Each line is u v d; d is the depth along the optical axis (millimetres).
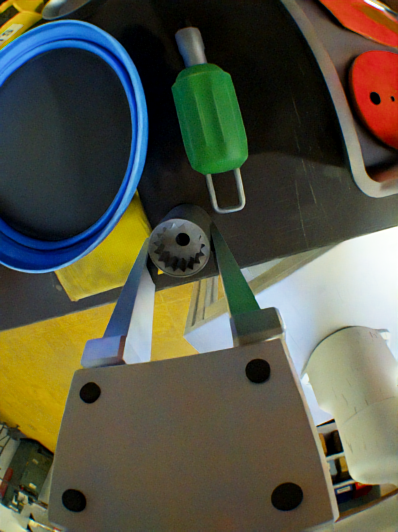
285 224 162
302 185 149
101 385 61
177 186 157
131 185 124
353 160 107
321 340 379
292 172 146
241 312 85
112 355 76
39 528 1814
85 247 159
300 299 346
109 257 183
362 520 130
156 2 95
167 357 1407
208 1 93
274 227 164
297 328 371
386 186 110
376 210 149
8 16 51
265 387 53
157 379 60
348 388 294
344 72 106
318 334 373
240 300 91
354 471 210
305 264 323
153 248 135
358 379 291
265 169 147
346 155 109
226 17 100
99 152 144
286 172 146
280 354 59
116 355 76
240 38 108
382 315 347
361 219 154
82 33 94
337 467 1307
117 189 156
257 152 142
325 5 73
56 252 172
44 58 111
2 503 1471
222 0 92
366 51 92
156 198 162
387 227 154
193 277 187
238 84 123
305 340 381
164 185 157
